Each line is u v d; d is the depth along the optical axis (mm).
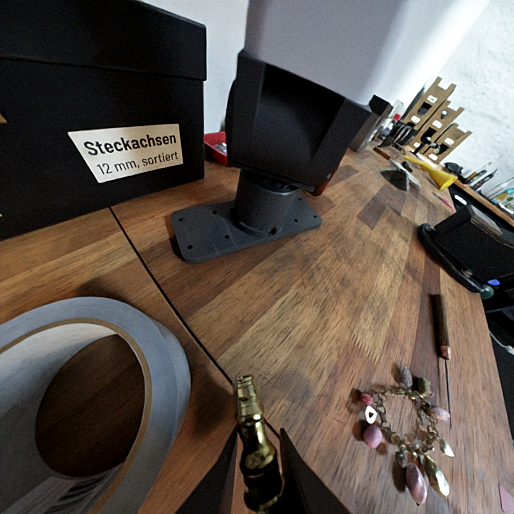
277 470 65
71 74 85
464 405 145
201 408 99
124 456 77
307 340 144
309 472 58
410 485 95
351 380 133
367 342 158
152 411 63
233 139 87
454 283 273
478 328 222
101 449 75
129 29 86
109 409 85
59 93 87
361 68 53
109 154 129
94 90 96
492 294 1520
